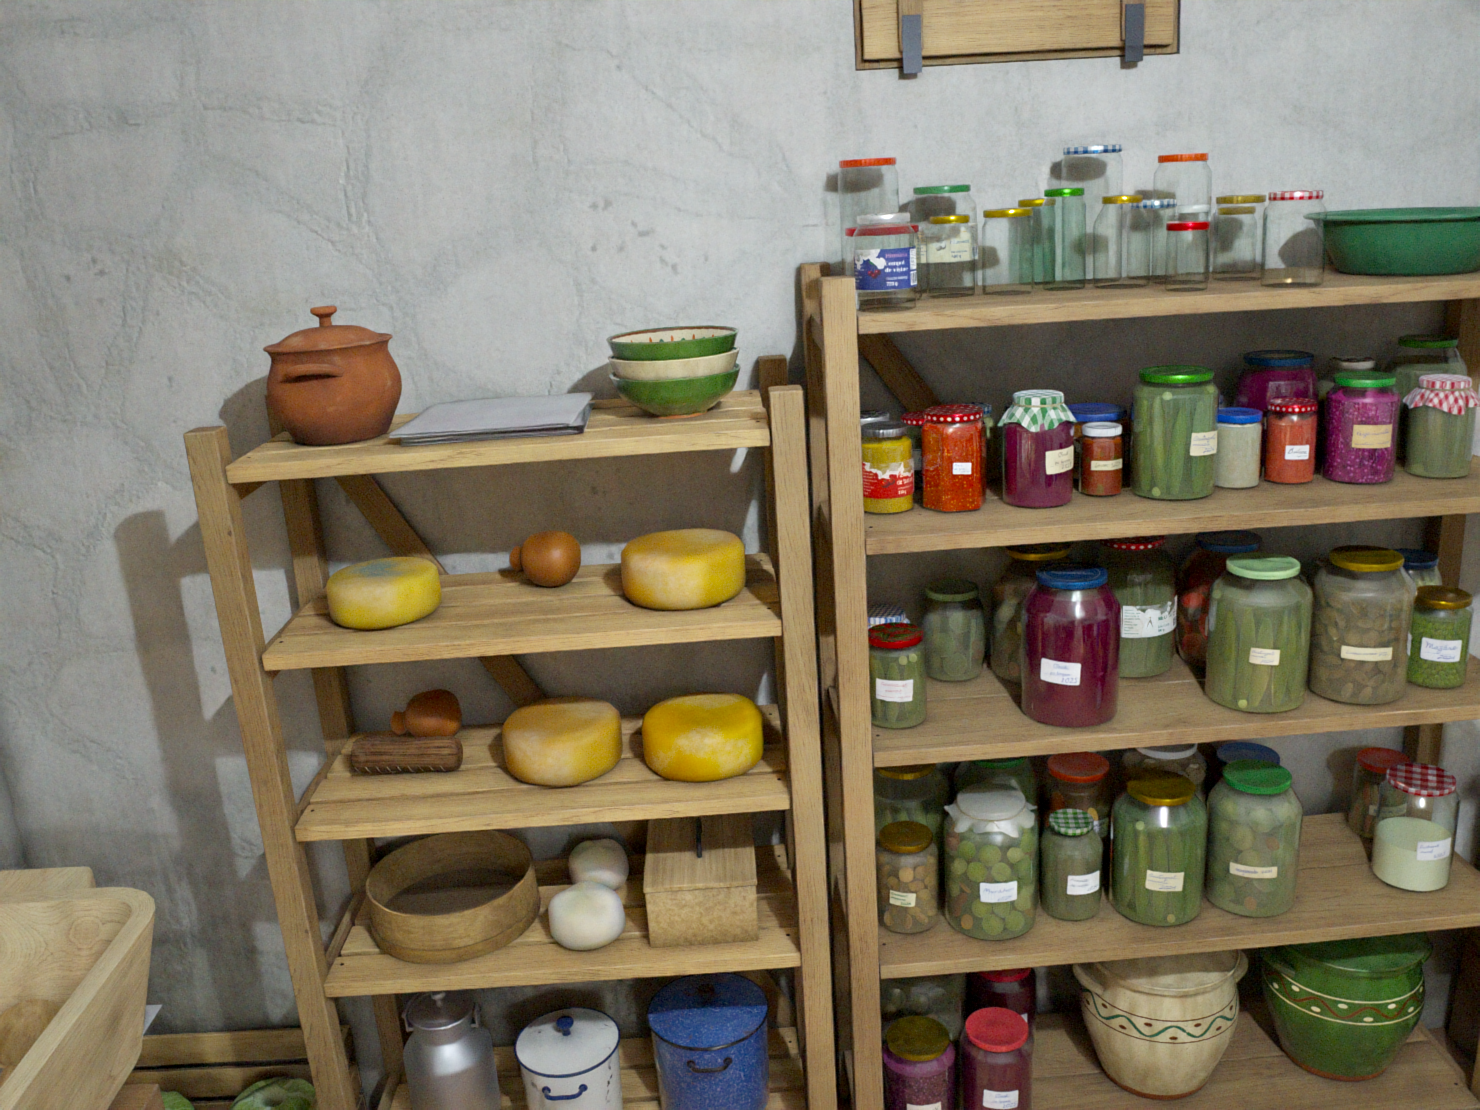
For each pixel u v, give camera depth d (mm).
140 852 2195
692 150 1887
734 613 1760
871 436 1772
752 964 1879
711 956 1883
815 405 1951
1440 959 2348
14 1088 1293
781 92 1865
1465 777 2240
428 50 1833
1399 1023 2002
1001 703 1913
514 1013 2312
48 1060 1343
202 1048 2289
